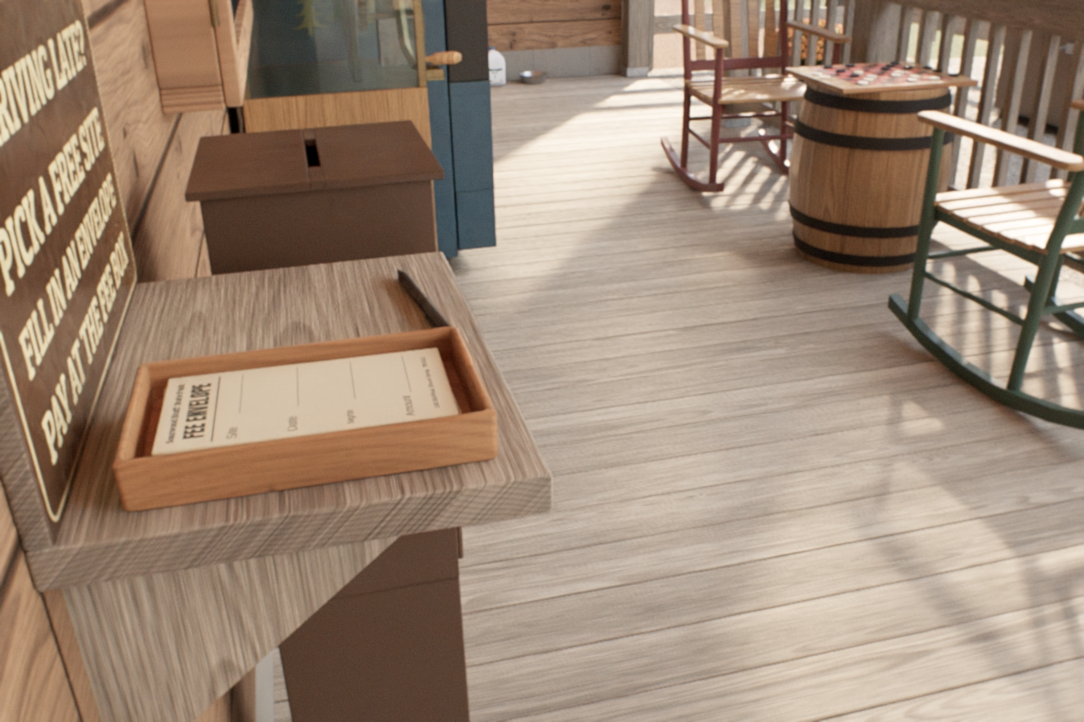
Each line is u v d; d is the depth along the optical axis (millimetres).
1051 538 2036
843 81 3221
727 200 4226
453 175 3343
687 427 2486
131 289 778
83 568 494
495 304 3235
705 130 5414
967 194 2758
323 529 519
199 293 793
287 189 847
